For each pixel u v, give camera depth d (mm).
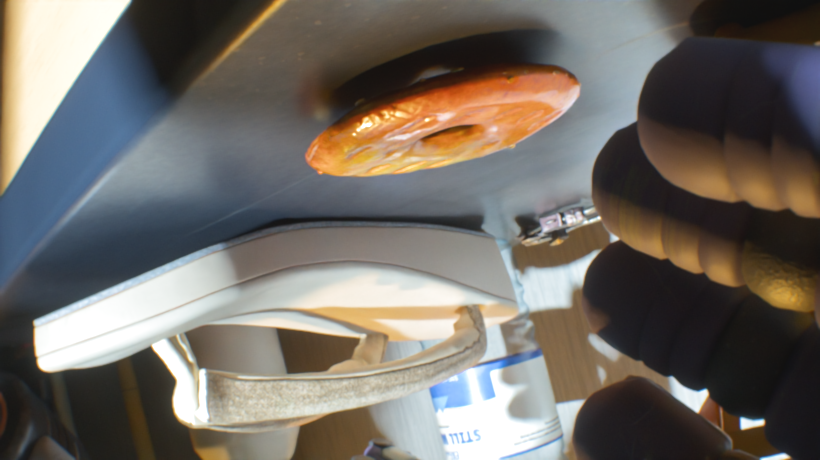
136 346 205
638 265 86
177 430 973
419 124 144
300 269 235
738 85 52
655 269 85
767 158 51
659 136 57
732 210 67
